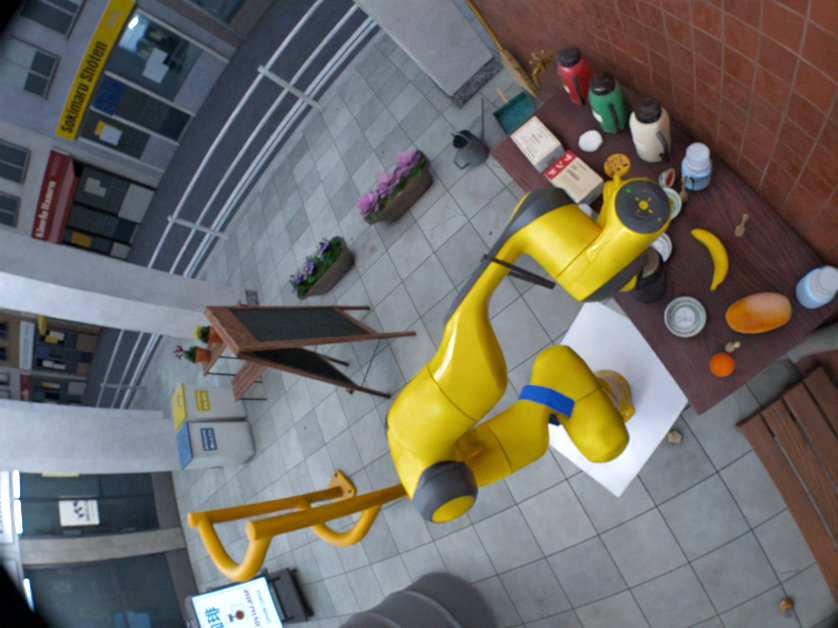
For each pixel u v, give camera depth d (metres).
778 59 0.392
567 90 1.012
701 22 0.487
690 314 0.782
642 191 0.394
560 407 0.639
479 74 2.254
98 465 2.289
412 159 2.227
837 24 0.249
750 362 0.691
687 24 0.524
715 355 0.722
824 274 0.537
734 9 0.395
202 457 2.632
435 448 0.481
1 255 1.586
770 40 0.378
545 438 0.615
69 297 2.018
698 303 0.764
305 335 1.737
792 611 0.831
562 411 0.636
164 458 2.705
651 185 0.394
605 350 0.987
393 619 1.358
